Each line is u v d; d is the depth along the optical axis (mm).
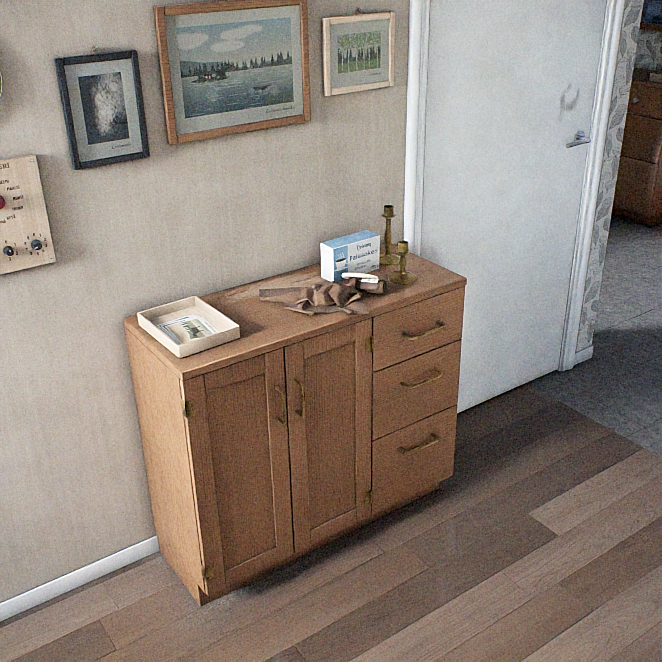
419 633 2168
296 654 2113
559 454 2873
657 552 2427
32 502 2153
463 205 2690
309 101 2168
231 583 2209
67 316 2012
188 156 2041
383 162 2418
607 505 2623
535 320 3167
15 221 1834
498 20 2475
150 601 2285
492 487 2714
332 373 2141
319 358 2093
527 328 3156
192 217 2112
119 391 2181
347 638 2157
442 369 2392
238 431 2025
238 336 1982
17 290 1913
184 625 2206
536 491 2692
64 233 1928
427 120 2459
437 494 2686
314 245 2383
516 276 2995
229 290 2247
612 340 3631
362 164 2374
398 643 2140
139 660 2104
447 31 2376
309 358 2073
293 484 2204
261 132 2137
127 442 2258
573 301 3243
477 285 2885
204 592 2188
